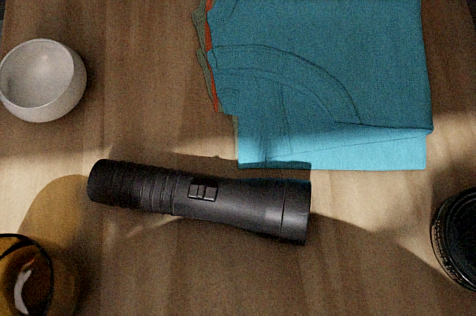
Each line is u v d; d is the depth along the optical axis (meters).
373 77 0.478
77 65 0.459
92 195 0.424
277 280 0.426
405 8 0.498
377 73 0.480
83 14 0.534
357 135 0.462
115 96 0.495
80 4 0.539
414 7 0.499
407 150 0.462
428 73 0.510
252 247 0.437
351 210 0.451
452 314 0.416
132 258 0.432
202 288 0.422
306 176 0.464
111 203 0.425
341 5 0.507
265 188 0.411
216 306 0.417
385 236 0.442
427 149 0.476
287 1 0.507
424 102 0.459
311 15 0.503
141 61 0.511
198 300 0.418
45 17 0.532
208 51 0.510
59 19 0.531
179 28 0.528
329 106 0.466
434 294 0.423
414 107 0.460
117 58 0.512
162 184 0.418
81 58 0.512
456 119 0.489
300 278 0.427
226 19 0.515
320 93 0.471
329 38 0.496
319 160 0.462
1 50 0.515
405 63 0.482
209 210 0.412
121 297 0.419
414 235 0.443
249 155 0.465
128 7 0.538
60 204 0.450
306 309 0.417
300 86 0.477
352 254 0.435
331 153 0.461
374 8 0.506
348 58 0.487
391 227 0.445
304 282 0.425
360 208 0.452
